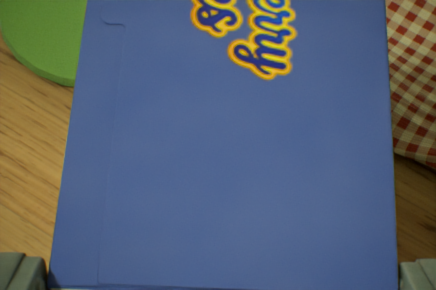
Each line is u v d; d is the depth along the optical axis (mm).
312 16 202
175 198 181
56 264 176
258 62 196
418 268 174
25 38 444
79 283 174
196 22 201
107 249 177
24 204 409
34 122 428
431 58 439
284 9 203
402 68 431
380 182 183
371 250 176
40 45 442
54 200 409
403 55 438
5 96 435
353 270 174
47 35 444
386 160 185
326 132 188
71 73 434
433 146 405
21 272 167
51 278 174
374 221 179
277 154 186
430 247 396
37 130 426
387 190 182
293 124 189
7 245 399
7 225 404
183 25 201
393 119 412
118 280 174
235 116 190
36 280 169
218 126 189
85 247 177
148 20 202
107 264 175
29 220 405
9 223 404
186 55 197
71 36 444
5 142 424
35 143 423
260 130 188
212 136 188
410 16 450
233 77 194
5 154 421
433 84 429
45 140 424
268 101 192
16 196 410
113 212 180
